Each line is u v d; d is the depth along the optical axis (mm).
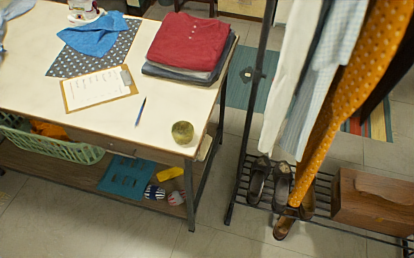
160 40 1116
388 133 1927
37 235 1503
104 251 1461
